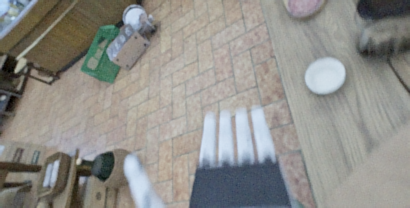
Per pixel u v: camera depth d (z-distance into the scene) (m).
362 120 0.438
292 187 1.163
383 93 0.434
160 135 1.886
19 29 2.903
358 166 0.415
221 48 1.799
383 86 0.438
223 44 1.801
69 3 2.653
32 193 2.108
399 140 0.397
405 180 0.380
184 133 1.733
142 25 2.389
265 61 1.514
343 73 0.463
